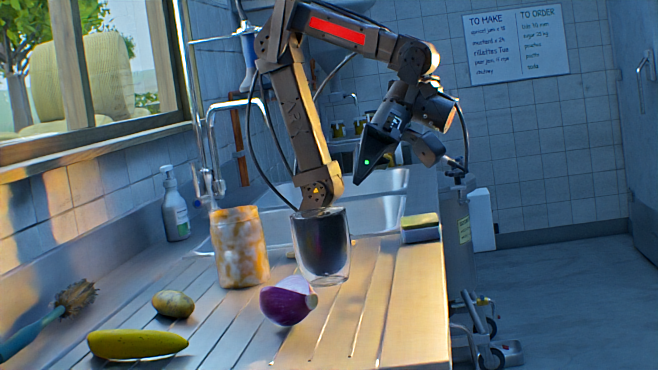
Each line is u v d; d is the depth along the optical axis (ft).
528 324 11.983
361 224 6.706
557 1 16.038
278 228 6.776
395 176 8.371
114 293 4.512
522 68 16.276
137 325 3.847
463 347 11.452
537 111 16.422
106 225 5.160
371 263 4.459
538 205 16.717
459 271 10.284
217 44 8.863
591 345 10.689
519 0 16.108
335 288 4.036
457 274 10.266
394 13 16.378
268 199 8.024
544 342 11.116
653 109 12.624
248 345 3.314
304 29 4.626
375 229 6.701
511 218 16.810
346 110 16.773
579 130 16.402
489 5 16.179
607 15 15.938
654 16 11.972
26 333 3.471
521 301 13.169
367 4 15.045
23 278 4.001
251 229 4.286
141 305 4.205
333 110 16.807
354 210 6.697
